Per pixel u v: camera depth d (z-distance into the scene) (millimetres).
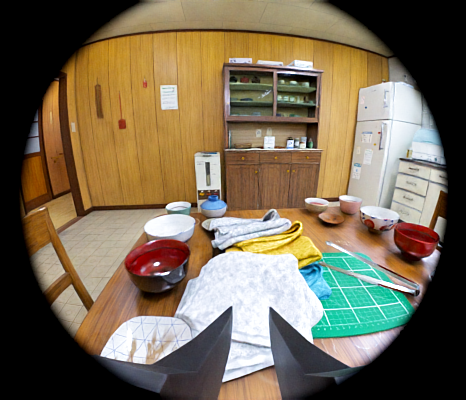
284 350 69
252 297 262
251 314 244
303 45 2380
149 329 245
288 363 64
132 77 2297
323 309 288
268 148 2368
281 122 2526
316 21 1929
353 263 399
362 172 2650
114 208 2772
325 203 711
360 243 484
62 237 1920
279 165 2388
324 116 2699
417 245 358
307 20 1934
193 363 57
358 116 2636
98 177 2625
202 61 2335
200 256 444
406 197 2027
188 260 331
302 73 2213
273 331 86
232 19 2003
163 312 291
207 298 278
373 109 2329
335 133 2790
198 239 521
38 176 2920
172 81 2371
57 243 484
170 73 2338
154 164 2661
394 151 2223
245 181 2405
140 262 363
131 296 319
